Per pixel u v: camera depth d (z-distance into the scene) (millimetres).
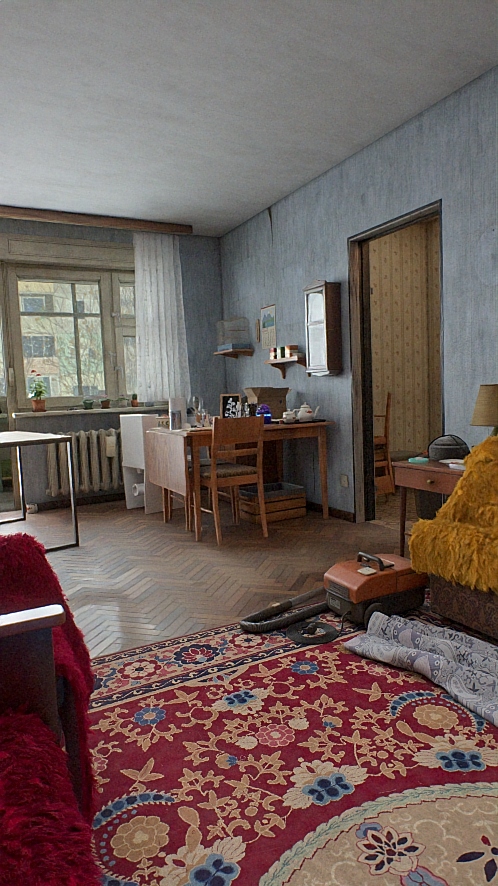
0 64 2693
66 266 5292
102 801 1403
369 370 4164
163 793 1422
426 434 5790
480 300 3070
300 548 3586
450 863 1179
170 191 4471
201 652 2187
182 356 5732
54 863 756
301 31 2540
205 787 1437
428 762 1497
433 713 1718
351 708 1763
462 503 2315
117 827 1316
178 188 4413
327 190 4187
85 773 1221
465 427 3226
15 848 774
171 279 5431
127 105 3122
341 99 3154
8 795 888
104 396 5337
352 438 4149
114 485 5322
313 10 2402
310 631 2294
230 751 1577
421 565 2357
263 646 2216
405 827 1280
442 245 3272
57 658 1207
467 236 3113
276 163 4006
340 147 3784
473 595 2179
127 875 1183
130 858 1226
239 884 1150
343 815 1324
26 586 1605
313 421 4208
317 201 4307
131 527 4348
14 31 2457
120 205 4749
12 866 747
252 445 4920
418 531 2372
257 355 5326
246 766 1511
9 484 6717
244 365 5575
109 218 5032
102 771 1515
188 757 1559
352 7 2393
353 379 4093
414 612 2486
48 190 4340
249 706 1798
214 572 3174
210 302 5840
